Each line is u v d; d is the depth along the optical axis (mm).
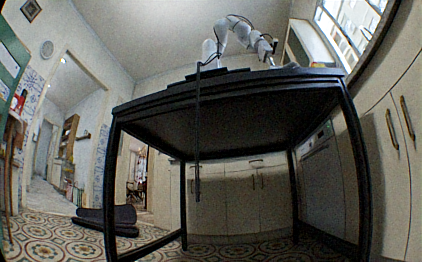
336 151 621
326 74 403
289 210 1171
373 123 310
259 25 1964
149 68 2678
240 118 717
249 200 1298
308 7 1145
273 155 1393
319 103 573
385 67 190
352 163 466
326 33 1036
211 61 538
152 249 649
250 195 1312
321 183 793
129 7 1427
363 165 275
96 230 994
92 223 1069
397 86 145
